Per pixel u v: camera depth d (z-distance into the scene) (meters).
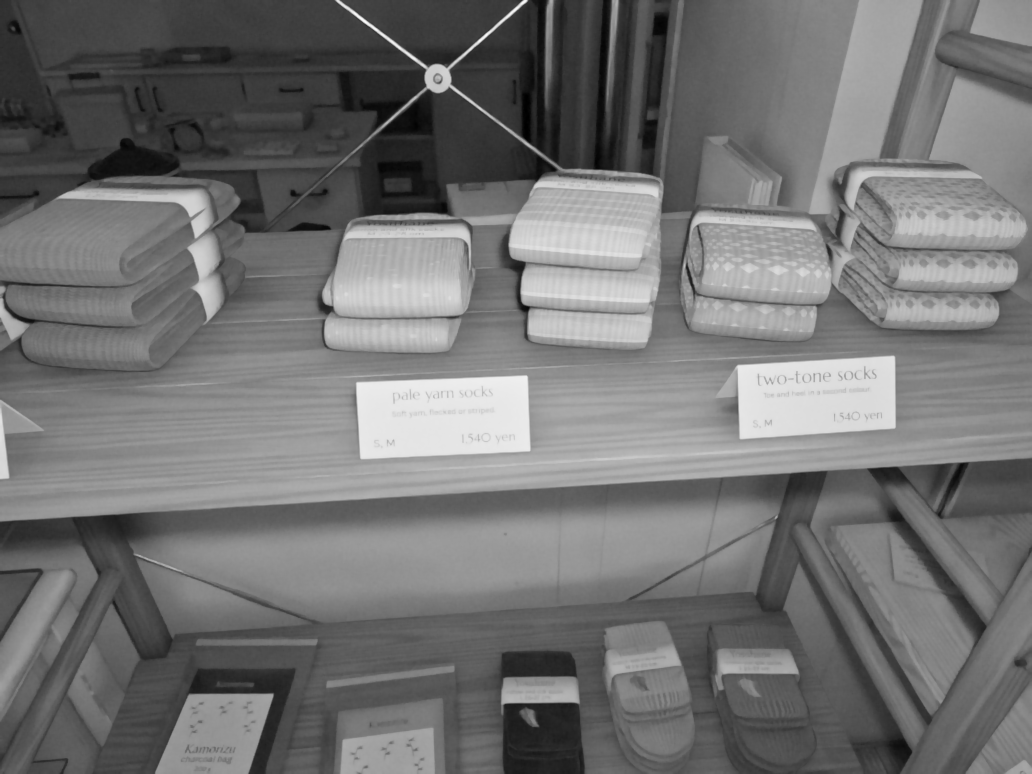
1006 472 1.072
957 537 1.054
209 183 0.493
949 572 0.596
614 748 0.822
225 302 0.522
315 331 0.494
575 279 0.434
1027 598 0.507
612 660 0.852
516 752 0.797
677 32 1.253
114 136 2.432
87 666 0.868
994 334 0.489
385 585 0.974
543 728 0.813
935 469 1.055
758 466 0.390
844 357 0.464
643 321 0.452
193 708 0.836
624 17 0.633
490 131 3.957
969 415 0.410
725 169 0.908
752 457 0.386
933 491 1.074
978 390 0.431
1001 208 0.444
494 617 0.976
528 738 0.803
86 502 0.362
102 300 0.416
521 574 0.986
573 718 0.824
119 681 1.040
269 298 0.536
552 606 0.992
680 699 0.810
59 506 0.362
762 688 0.822
